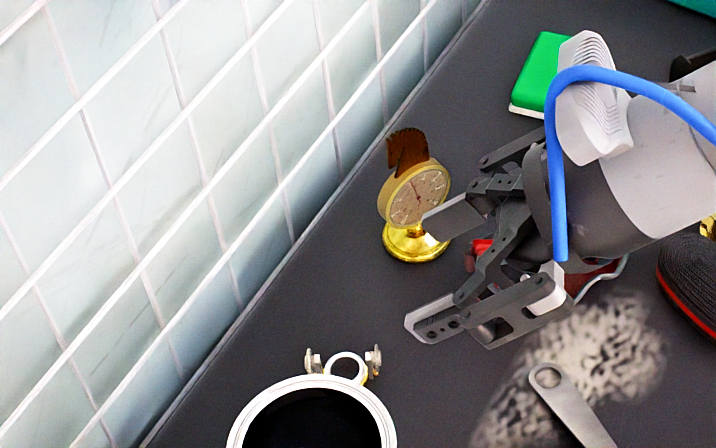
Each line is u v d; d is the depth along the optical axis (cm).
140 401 123.0
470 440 96.0
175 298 122.5
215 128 118.4
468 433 96.4
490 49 127.1
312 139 138.4
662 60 125.0
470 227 74.1
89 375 112.7
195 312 127.2
